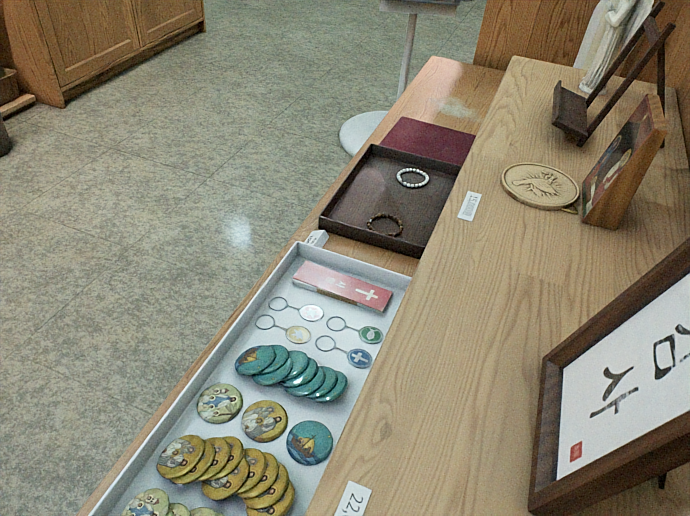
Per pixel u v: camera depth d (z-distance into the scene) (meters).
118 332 1.423
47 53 2.152
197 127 2.264
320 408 0.664
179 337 1.423
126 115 2.303
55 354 1.358
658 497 0.353
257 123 2.322
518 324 0.460
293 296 0.805
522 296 0.486
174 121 2.290
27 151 2.046
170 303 1.511
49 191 1.866
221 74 2.675
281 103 2.479
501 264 0.518
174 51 2.854
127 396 1.281
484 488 0.350
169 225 1.768
